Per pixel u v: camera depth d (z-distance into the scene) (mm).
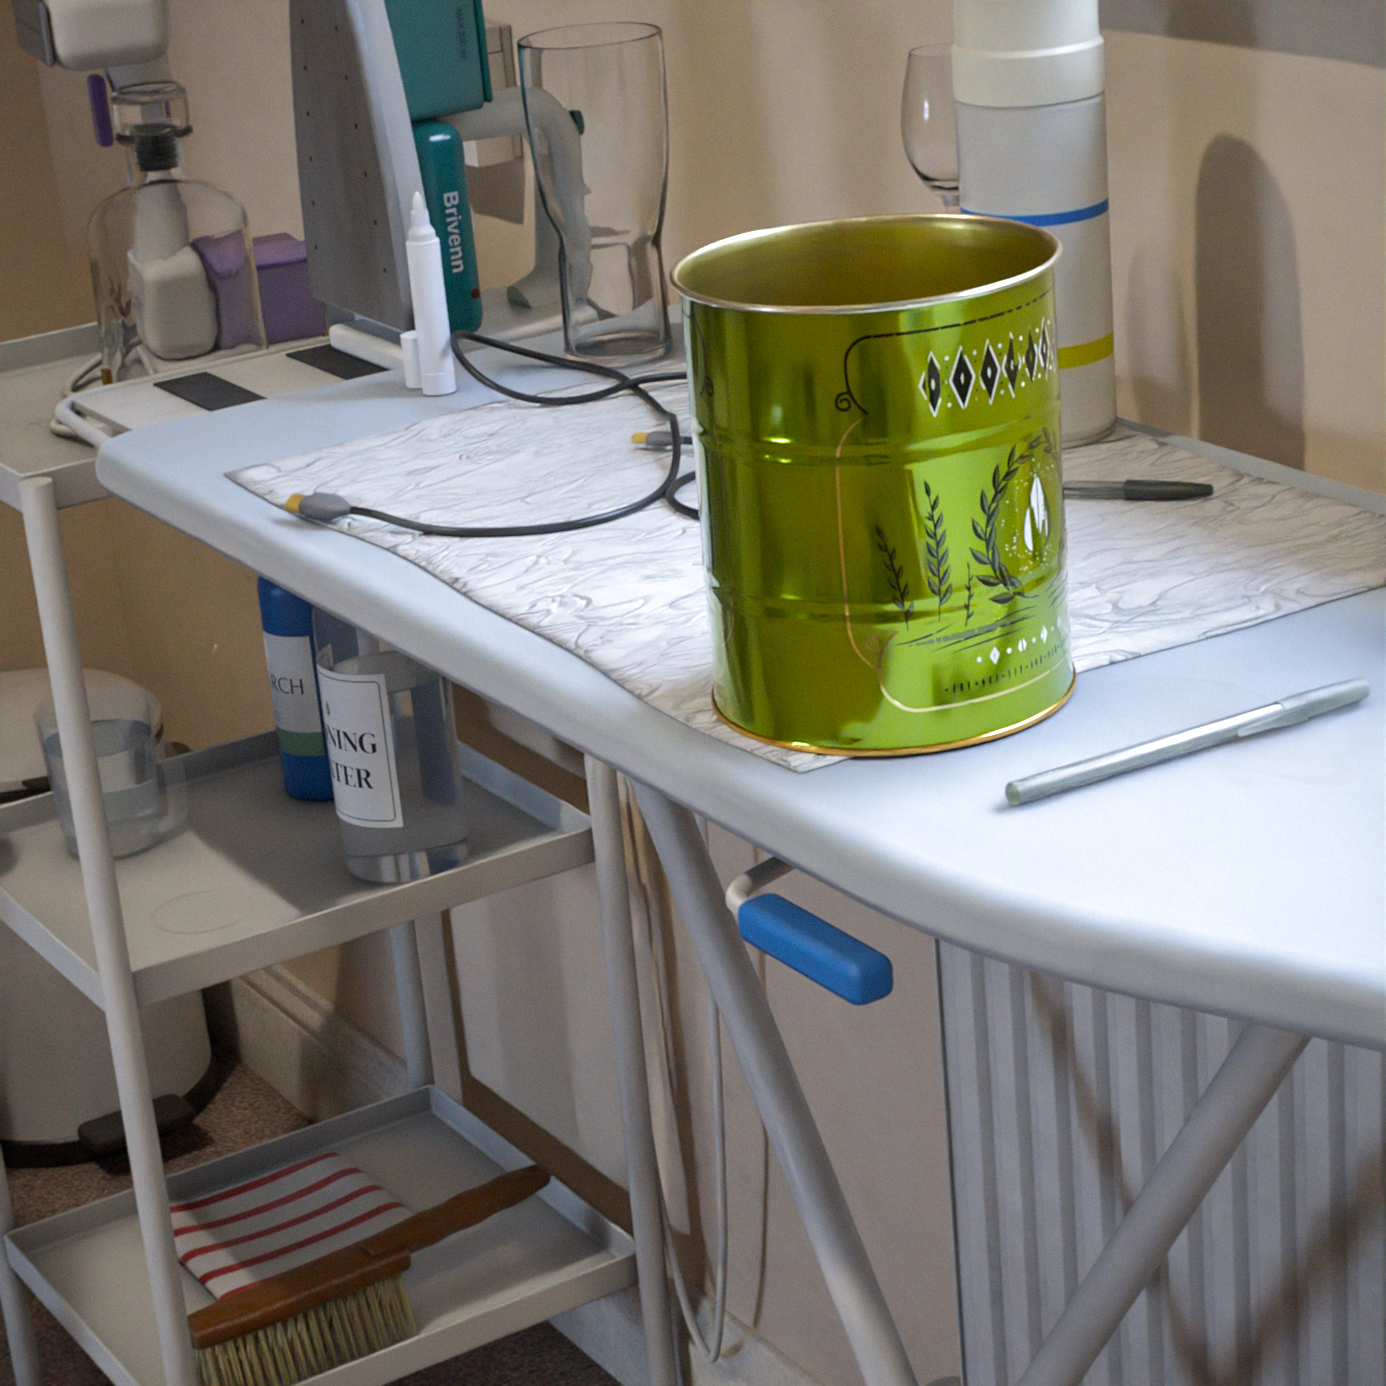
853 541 1080
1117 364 1563
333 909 2009
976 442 1075
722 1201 2092
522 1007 2376
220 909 2077
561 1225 2296
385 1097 2618
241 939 1979
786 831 1077
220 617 2707
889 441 1066
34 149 2761
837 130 1720
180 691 2840
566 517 1398
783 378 1067
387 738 2048
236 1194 2360
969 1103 1669
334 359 1763
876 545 1079
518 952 2357
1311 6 1382
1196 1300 1540
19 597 2861
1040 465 1100
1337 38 1374
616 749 1169
